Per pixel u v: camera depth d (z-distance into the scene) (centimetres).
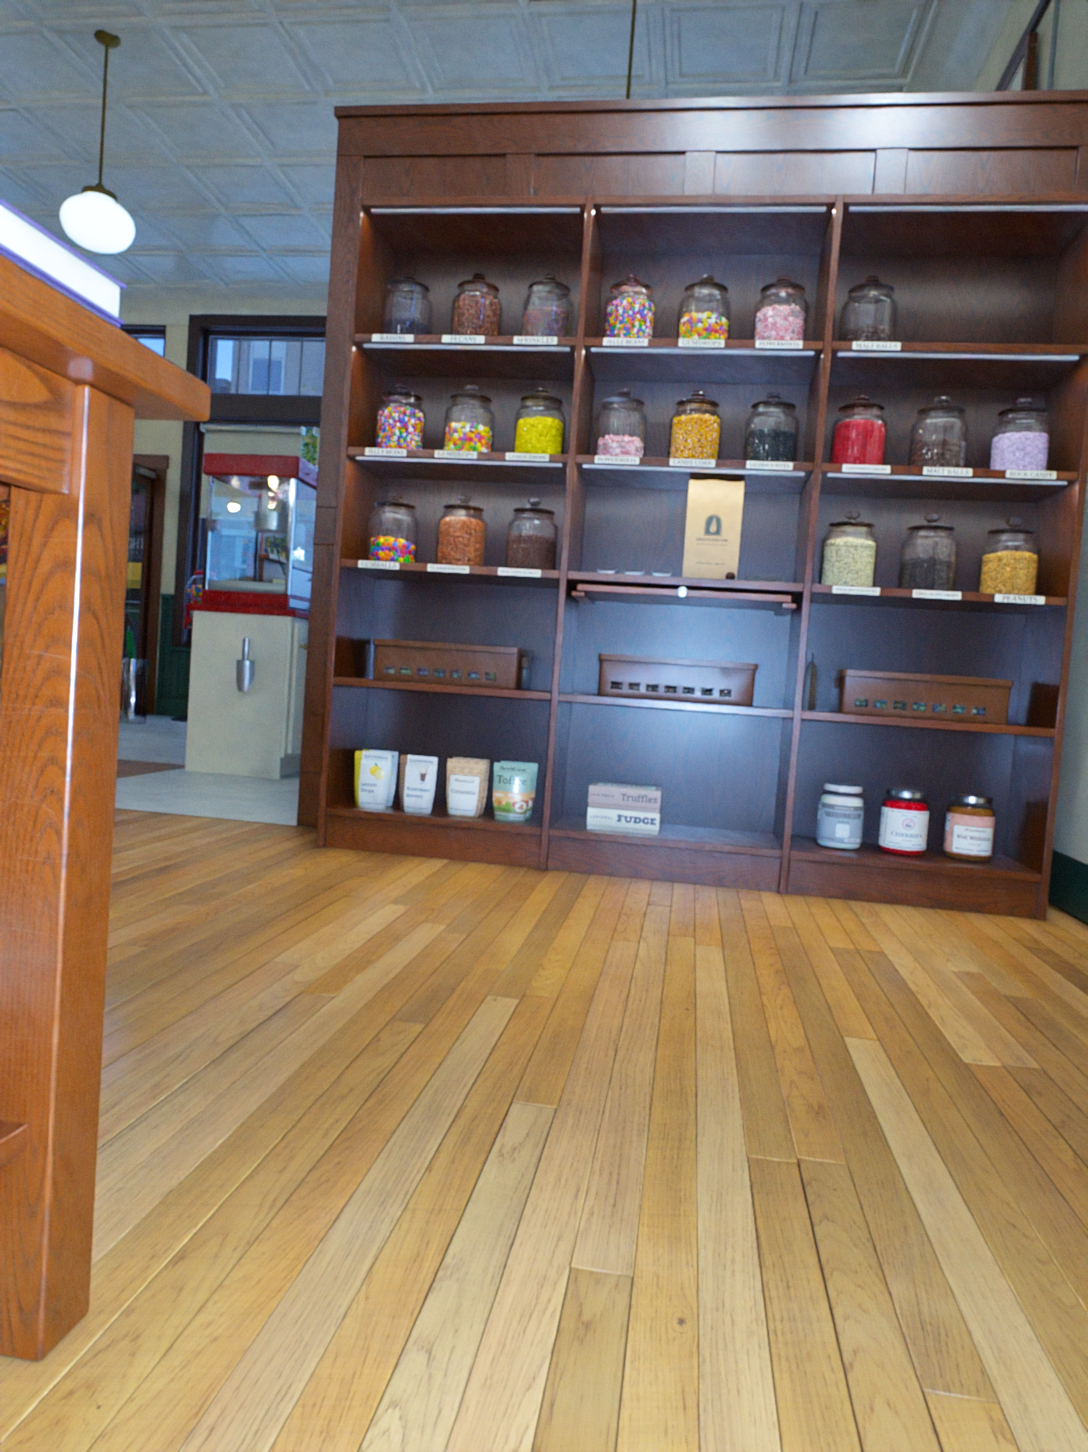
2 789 69.6
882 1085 133.6
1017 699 276.1
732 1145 112.7
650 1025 150.9
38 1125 70.0
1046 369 255.4
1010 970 198.0
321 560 308.2
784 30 439.2
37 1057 69.8
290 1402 68.8
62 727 68.7
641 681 265.0
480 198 264.6
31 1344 70.7
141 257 739.9
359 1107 115.8
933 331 276.4
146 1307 77.7
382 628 304.4
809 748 285.4
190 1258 84.4
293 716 434.9
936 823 280.6
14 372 61.7
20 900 69.6
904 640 280.3
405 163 301.0
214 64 494.4
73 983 71.0
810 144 281.1
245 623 433.7
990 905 251.7
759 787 288.0
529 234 280.4
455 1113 115.9
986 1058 146.7
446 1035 140.7
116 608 72.7
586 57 467.3
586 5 429.6
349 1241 88.5
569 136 291.8
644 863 265.3
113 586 72.2
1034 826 255.7
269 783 416.4
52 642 68.6
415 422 279.5
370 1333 76.5
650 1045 142.4
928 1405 73.0
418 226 280.3
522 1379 72.6
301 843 283.1
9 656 69.1
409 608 302.9
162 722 740.5
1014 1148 117.1
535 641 297.0
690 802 291.3
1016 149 273.7
